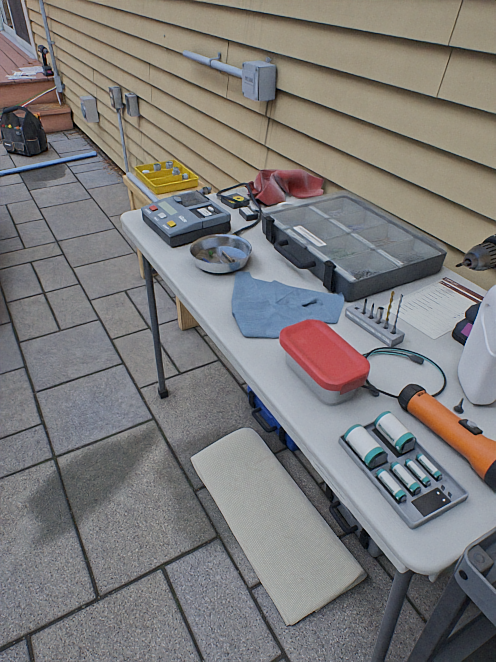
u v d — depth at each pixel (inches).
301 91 60.13
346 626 49.02
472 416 32.11
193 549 55.32
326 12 52.44
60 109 175.48
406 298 42.86
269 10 60.62
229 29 70.12
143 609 50.18
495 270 44.42
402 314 40.99
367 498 27.29
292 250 47.79
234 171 81.92
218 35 72.90
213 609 50.23
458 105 42.74
